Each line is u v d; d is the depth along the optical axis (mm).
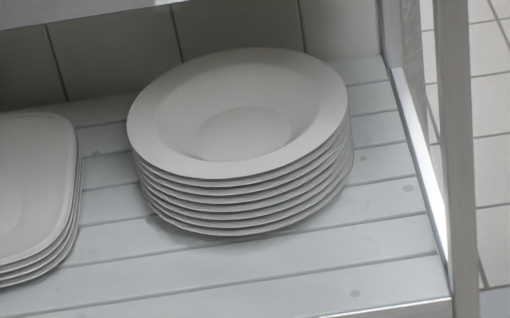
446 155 1007
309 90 1223
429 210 1249
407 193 1243
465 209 1045
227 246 1216
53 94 1476
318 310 1124
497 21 2593
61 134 1332
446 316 1132
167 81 1264
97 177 1341
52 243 1192
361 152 1310
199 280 1181
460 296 1111
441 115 991
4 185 1290
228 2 1414
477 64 2470
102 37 1431
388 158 1294
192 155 1185
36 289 1204
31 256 1181
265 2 1417
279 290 1153
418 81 1499
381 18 1416
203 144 1221
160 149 1169
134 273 1203
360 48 1466
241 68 1272
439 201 1244
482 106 2350
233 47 1453
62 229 1192
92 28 1422
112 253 1232
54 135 1336
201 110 1256
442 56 944
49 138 1335
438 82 977
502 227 2061
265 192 1140
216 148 1212
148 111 1224
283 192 1154
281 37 1448
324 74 1232
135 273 1203
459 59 947
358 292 1136
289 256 1191
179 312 1149
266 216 1161
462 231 1061
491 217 2086
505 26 2570
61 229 1191
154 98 1242
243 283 1176
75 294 1190
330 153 1157
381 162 1290
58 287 1202
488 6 2645
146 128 1201
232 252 1207
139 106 1232
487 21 2599
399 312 1124
